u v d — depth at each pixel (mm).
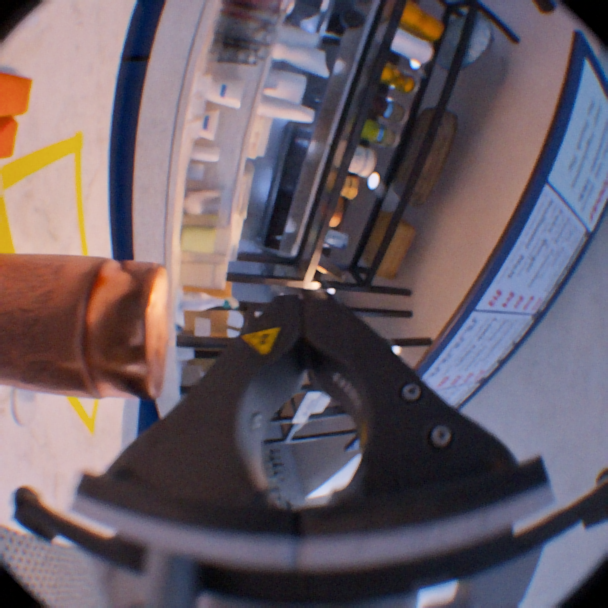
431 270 1665
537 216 805
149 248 791
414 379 60
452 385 1556
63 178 339
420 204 1420
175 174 671
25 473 211
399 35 822
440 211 1583
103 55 301
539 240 898
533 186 698
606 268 996
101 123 425
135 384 103
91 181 464
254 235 4487
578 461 987
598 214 914
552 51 593
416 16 738
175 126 593
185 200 959
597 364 1027
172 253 821
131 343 98
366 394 58
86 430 481
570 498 932
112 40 300
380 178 2187
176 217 802
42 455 273
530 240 881
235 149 997
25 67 128
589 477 862
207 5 386
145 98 513
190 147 846
